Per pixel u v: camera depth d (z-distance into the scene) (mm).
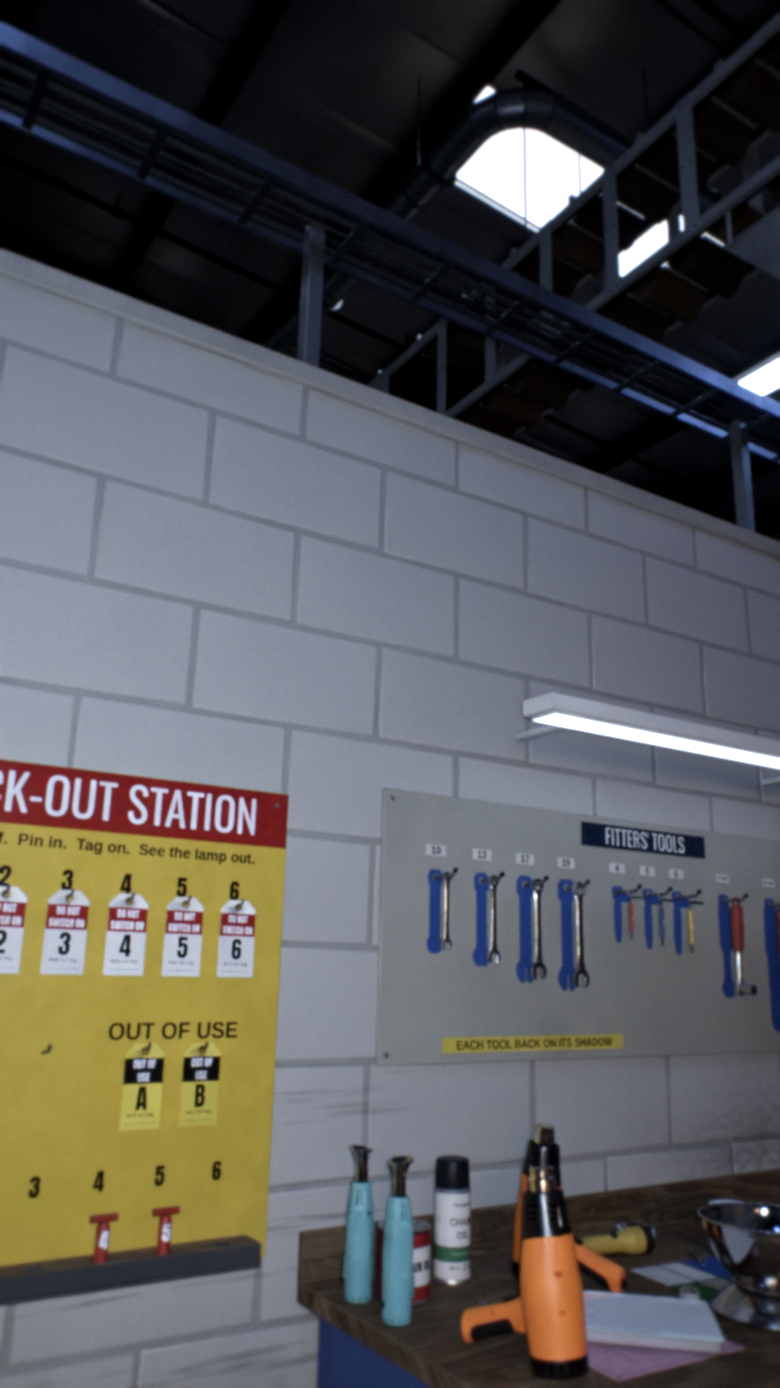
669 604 2654
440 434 2331
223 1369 1633
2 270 1815
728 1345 1471
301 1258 1723
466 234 9311
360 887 1963
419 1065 1949
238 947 1752
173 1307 1612
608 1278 1689
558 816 2267
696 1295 1645
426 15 7284
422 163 7152
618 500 2630
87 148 2205
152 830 1735
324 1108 1824
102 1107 1595
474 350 8009
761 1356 1435
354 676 2059
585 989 2203
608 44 7350
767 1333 1529
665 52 7377
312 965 1870
